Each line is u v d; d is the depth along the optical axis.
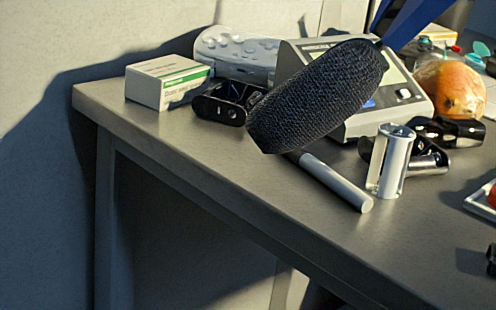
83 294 0.900
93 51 0.756
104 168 0.773
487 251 0.502
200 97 0.681
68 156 0.790
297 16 0.991
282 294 1.285
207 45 0.797
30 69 0.705
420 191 0.597
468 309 0.438
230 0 0.880
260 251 1.173
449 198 0.592
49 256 0.829
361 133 0.674
